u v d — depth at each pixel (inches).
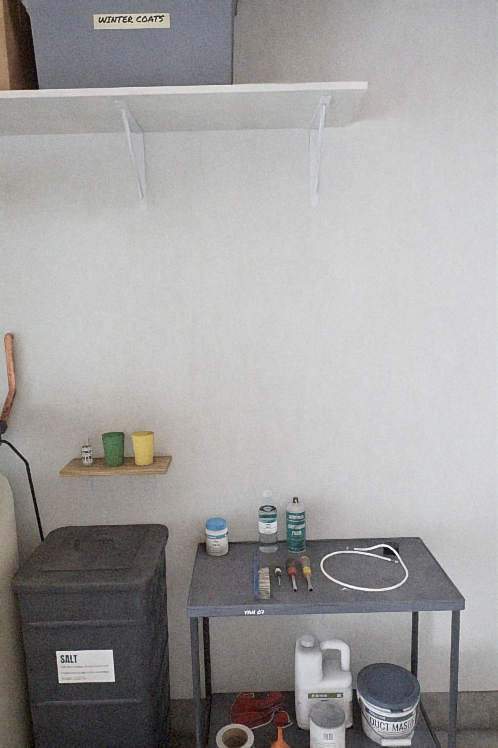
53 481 75.96
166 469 70.31
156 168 70.04
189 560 77.72
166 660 74.03
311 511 76.75
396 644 79.73
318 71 68.45
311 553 73.12
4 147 69.59
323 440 75.29
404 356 73.66
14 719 69.56
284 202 70.71
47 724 63.47
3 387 74.03
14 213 70.76
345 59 68.27
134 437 70.75
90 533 72.56
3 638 67.58
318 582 65.69
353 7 67.41
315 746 67.12
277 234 71.29
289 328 73.05
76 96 56.61
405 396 74.45
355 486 76.25
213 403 74.47
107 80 58.84
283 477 76.02
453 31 67.85
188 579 78.14
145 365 73.68
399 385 74.23
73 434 75.01
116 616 61.36
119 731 63.66
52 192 70.41
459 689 80.82
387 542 75.03
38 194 70.44
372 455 75.62
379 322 72.99
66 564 64.17
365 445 75.41
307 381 74.09
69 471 69.68
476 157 70.02
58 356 73.46
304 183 70.38
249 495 76.38
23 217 70.84
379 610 60.91
